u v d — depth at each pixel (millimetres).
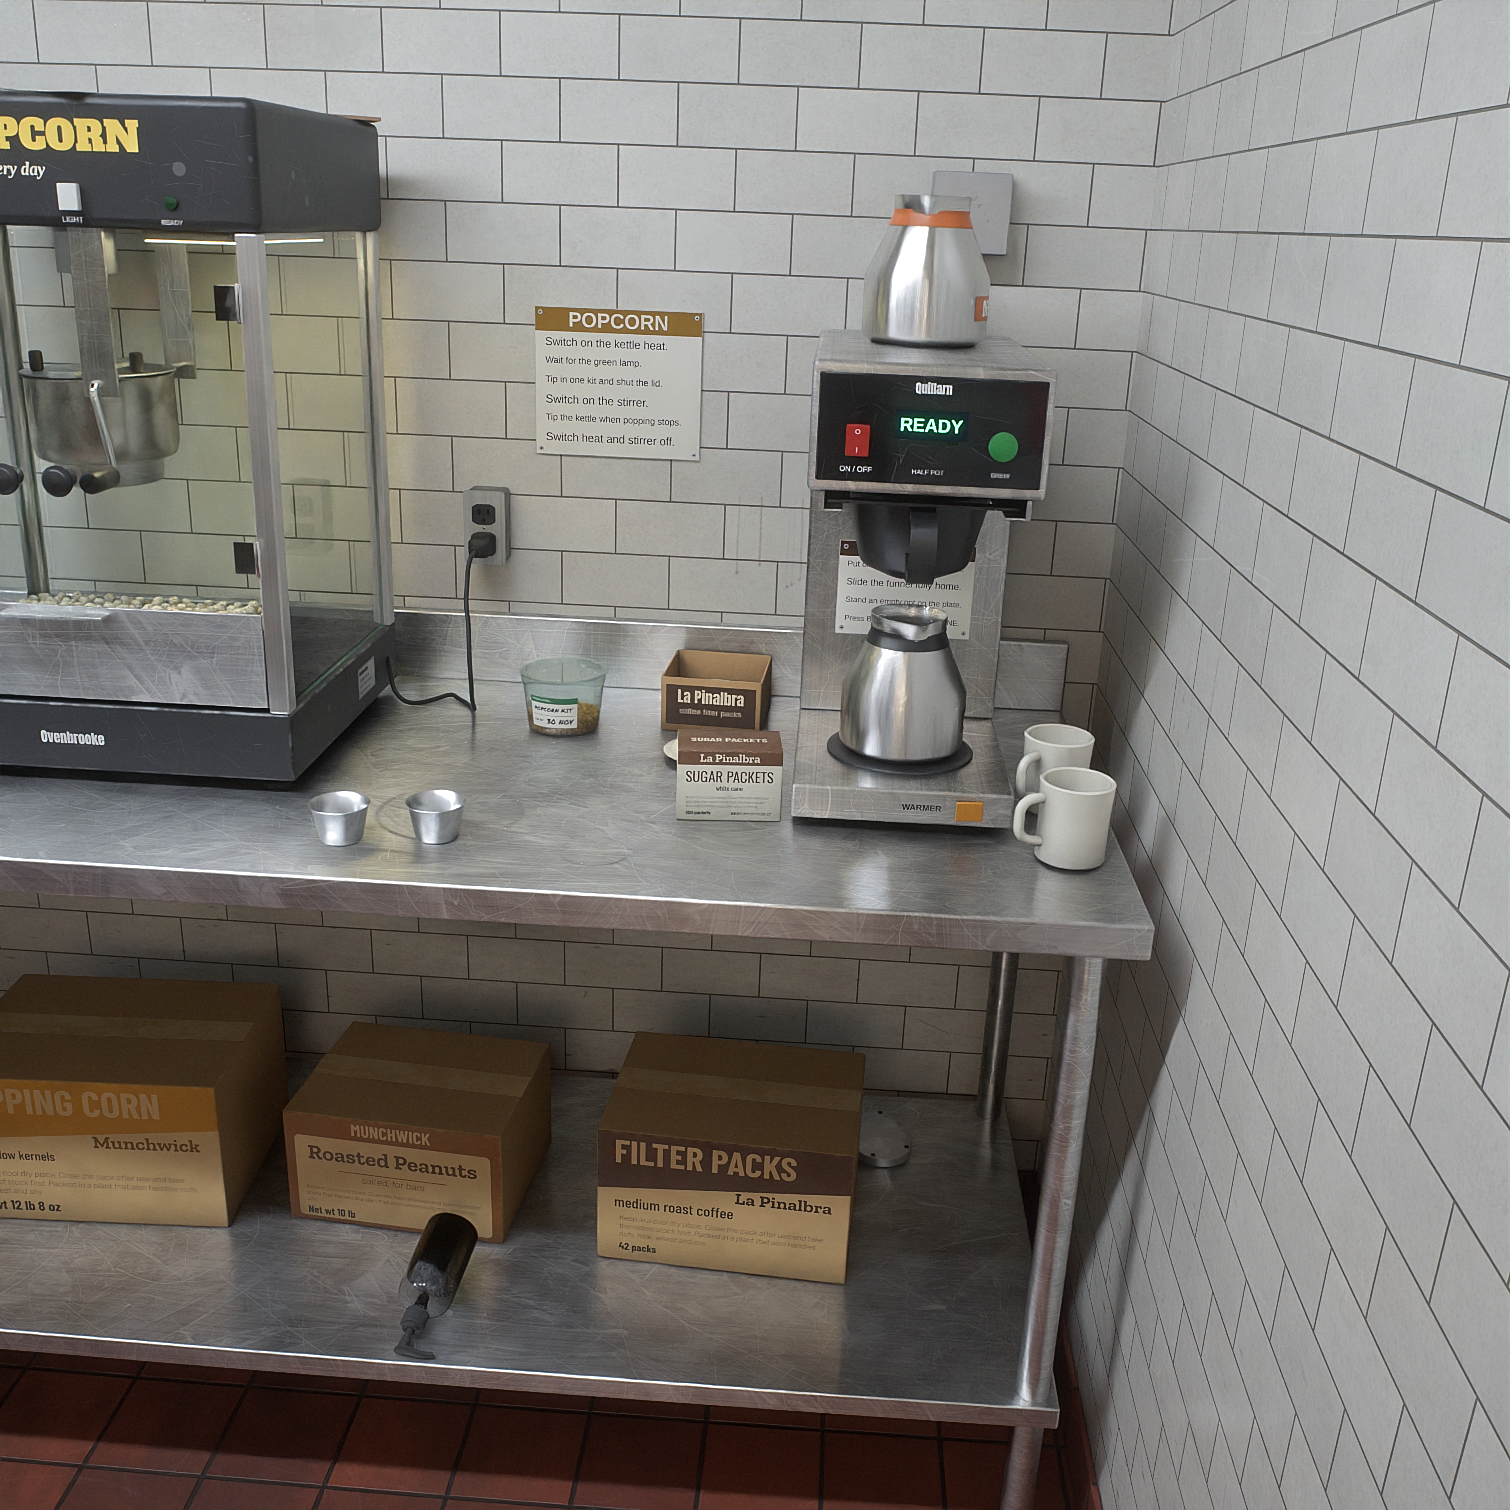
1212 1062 1430
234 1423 1982
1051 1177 1642
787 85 1899
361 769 1808
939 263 1674
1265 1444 1204
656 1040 2100
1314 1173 1130
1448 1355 880
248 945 2368
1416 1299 930
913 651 1696
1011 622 2122
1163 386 1809
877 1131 2227
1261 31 1447
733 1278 1930
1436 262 989
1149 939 1488
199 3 1903
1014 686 2124
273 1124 2161
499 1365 1766
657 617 2148
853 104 1902
